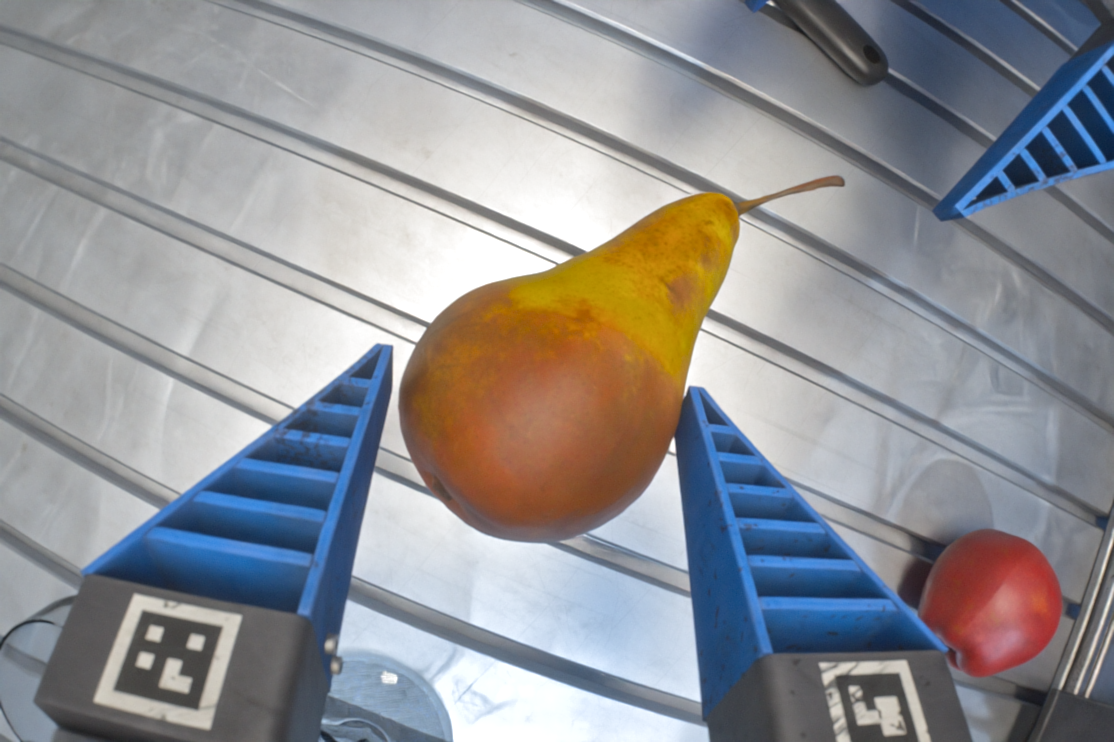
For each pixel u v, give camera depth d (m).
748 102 0.314
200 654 0.083
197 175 0.264
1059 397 0.335
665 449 0.160
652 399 0.151
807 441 0.298
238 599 0.108
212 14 0.267
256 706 0.080
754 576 0.122
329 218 0.272
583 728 0.278
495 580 0.276
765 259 0.298
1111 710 0.293
